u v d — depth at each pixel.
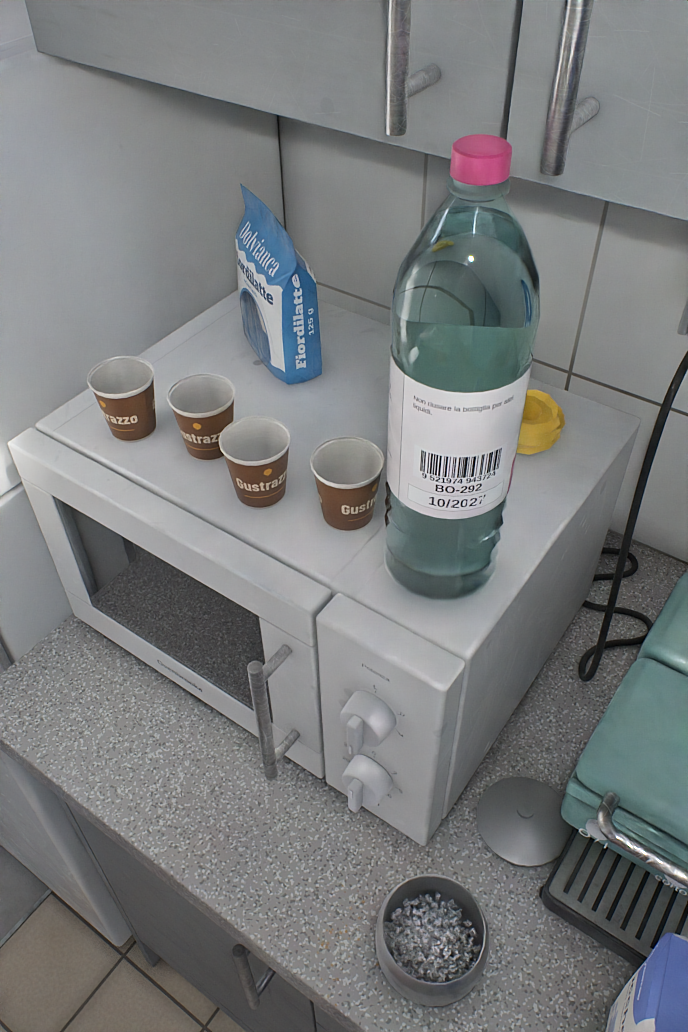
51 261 0.778
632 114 0.417
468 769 0.758
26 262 0.756
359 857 0.754
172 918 1.107
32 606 0.948
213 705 0.843
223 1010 1.331
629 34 0.397
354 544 0.658
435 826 0.743
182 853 0.759
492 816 0.767
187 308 0.959
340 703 0.670
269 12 0.504
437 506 0.535
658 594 0.963
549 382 0.957
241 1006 1.201
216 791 0.800
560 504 0.686
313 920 0.716
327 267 1.053
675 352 0.843
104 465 0.736
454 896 0.704
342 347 0.851
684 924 0.682
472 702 0.651
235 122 0.902
